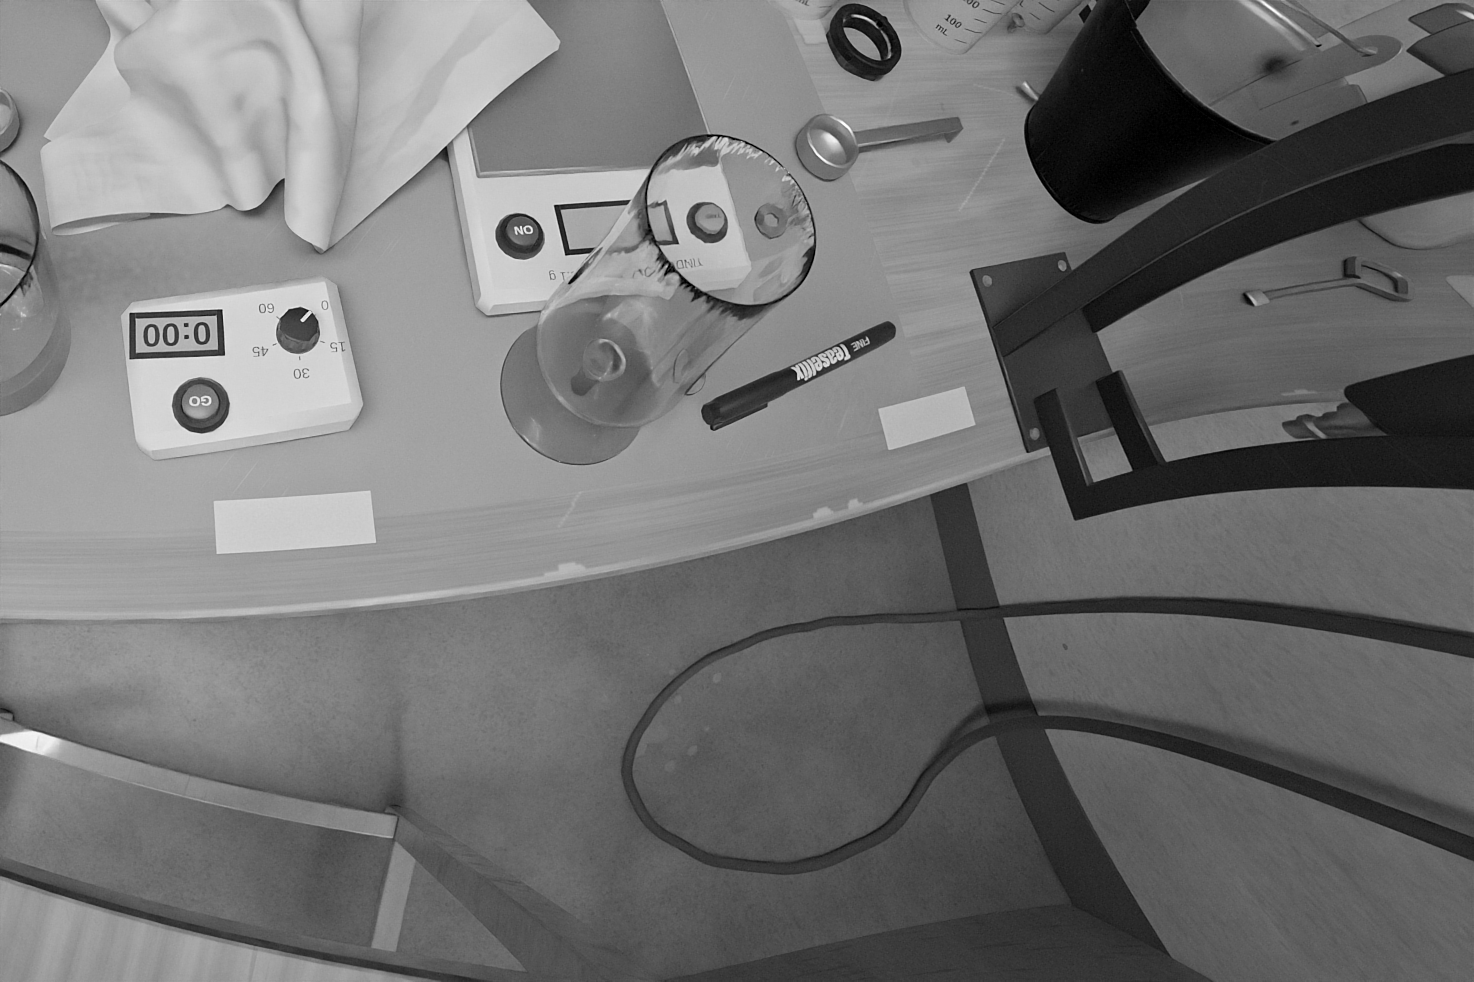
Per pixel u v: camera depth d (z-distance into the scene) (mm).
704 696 1102
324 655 1132
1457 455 267
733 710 1089
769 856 967
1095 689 911
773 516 408
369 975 303
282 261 472
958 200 519
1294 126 422
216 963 303
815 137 533
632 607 1180
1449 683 668
